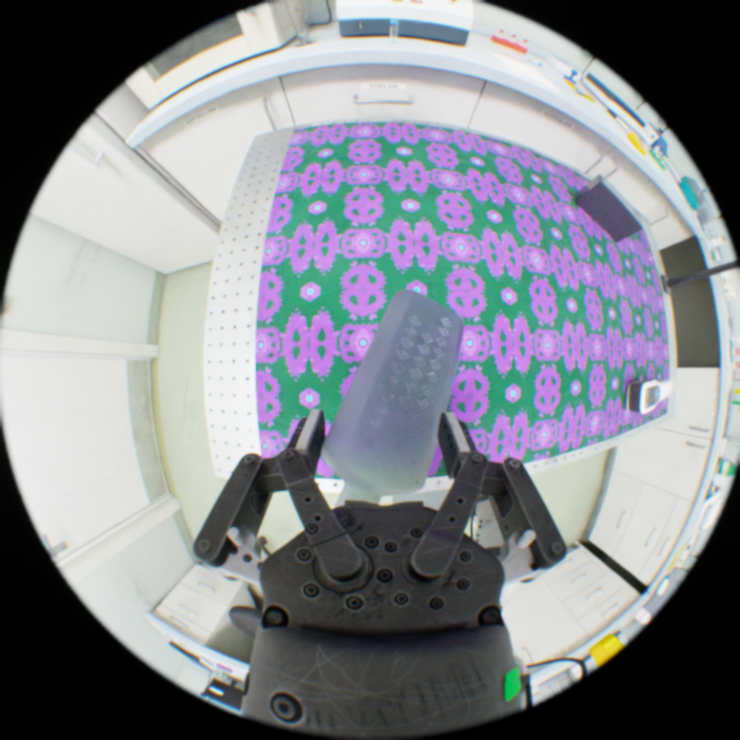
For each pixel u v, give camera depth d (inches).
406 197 12.40
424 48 5.96
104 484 20.58
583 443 12.23
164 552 28.24
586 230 12.45
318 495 3.01
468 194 12.42
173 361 41.00
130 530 21.43
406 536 2.63
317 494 3.03
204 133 11.56
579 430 12.24
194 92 5.91
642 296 12.41
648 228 12.60
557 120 9.27
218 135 12.67
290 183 12.41
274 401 12.24
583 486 40.78
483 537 12.64
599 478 40.79
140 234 22.03
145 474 33.70
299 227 12.36
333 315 12.30
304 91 10.30
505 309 12.32
